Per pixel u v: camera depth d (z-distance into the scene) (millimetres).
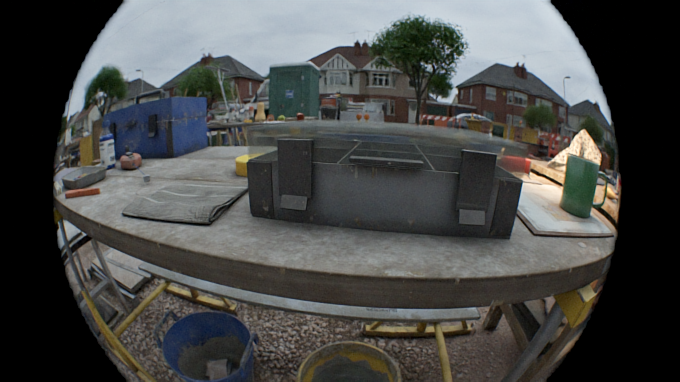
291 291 210
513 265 192
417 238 253
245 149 818
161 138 675
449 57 14728
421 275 192
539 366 437
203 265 218
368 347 698
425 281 191
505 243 233
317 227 276
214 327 818
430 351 895
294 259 213
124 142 691
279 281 209
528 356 236
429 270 198
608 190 336
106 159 539
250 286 216
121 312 861
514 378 247
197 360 752
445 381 541
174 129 676
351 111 9402
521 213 303
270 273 208
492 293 187
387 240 249
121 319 831
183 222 269
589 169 249
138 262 1240
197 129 807
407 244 241
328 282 202
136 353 669
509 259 203
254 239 244
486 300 190
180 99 683
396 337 998
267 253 220
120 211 281
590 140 496
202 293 1211
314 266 205
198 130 814
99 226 241
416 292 195
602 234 204
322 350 688
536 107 18396
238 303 1179
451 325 1035
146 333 820
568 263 176
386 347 941
